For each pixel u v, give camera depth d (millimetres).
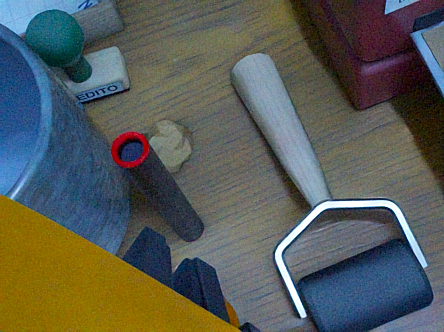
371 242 384
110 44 459
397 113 409
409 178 394
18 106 392
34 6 472
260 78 401
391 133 405
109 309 63
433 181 391
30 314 54
